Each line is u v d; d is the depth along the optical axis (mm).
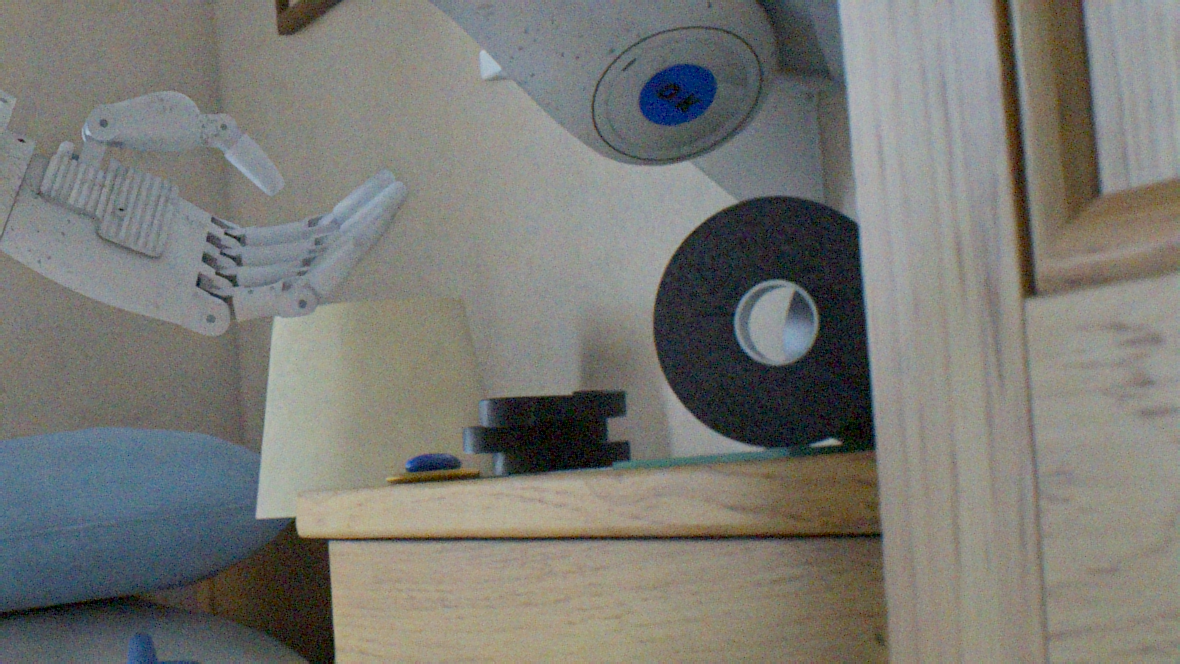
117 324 3583
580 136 1104
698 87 1090
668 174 2200
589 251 2376
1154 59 431
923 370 495
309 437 2293
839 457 812
